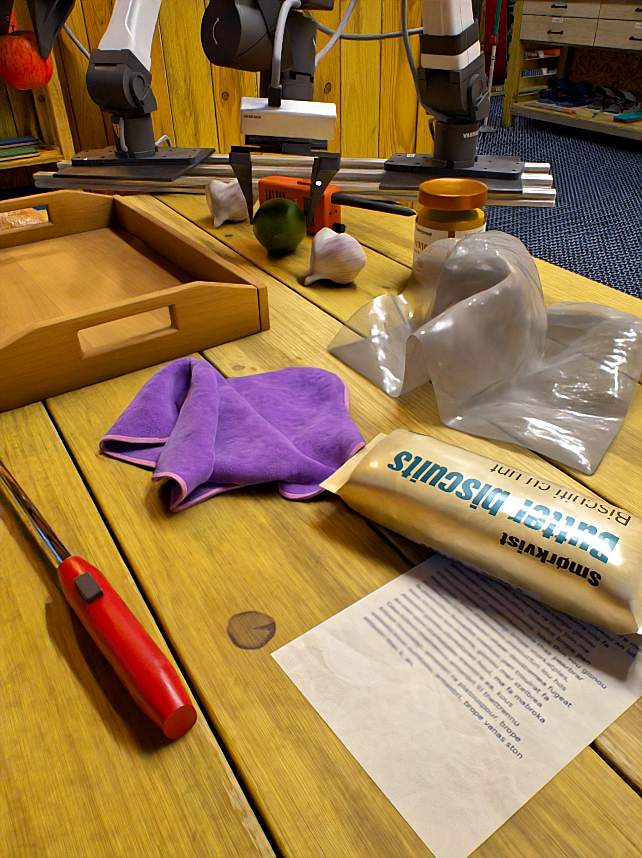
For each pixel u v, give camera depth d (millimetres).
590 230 3107
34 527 404
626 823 275
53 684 334
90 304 686
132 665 310
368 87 2412
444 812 280
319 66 2327
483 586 379
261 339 634
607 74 4803
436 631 355
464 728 310
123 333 630
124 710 321
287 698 325
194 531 421
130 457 482
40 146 2671
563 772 292
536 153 4331
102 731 313
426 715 315
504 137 4727
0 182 2810
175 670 315
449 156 981
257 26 632
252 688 330
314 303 701
